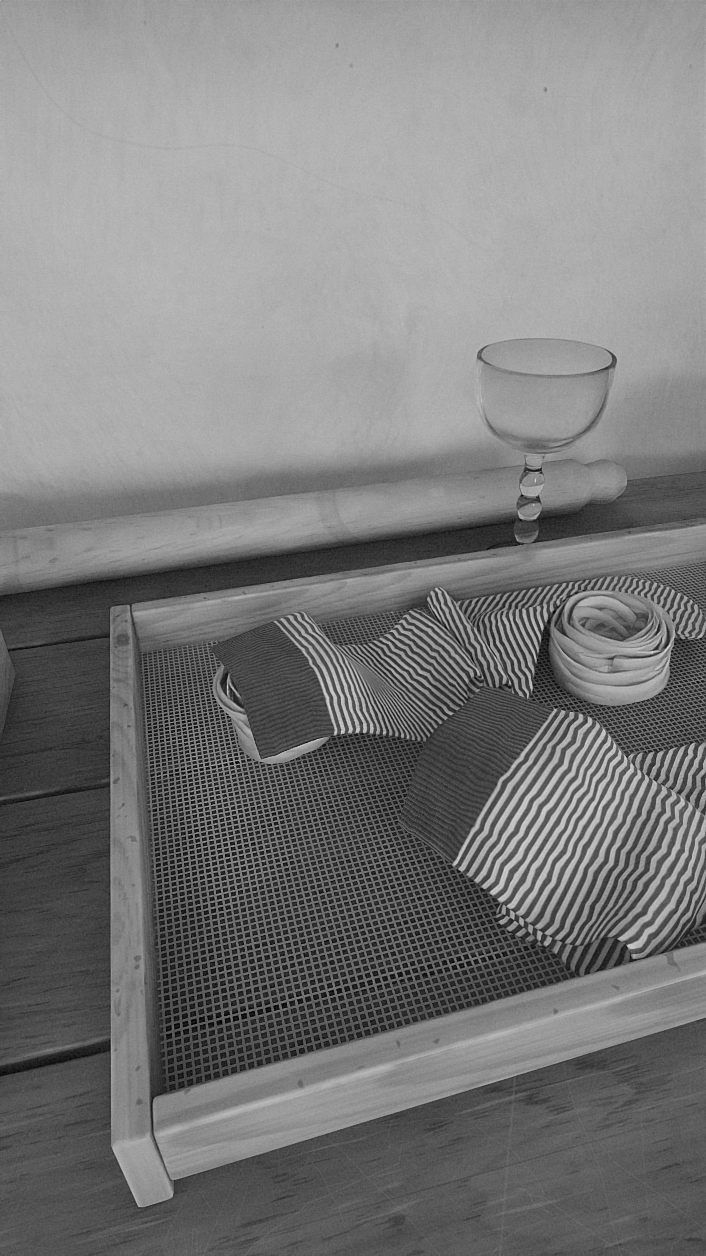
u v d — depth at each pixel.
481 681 0.405
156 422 0.707
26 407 0.675
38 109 0.564
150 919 0.308
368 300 0.690
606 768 0.337
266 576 0.576
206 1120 0.230
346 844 0.349
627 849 0.316
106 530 0.550
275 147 0.610
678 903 0.296
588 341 0.760
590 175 0.677
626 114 0.657
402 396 0.746
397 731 0.385
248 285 0.661
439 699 0.424
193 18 0.556
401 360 0.726
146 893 0.309
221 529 0.564
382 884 0.350
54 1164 0.260
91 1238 0.243
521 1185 0.253
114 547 0.548
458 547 0.609
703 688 0.461
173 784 0.403
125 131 0.583
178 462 0.732
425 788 0.337
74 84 0.561
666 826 0.322
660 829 0.320
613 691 0.410
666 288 0.749
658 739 0.425
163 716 0.423
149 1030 0.255
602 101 0.647
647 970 0.266
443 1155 0.260
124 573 0.561
